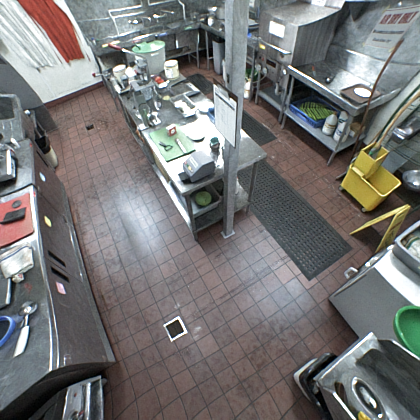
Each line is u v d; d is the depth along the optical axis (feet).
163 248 7.854
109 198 9.167
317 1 8.689
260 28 9.221
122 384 5.611
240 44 3.184
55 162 10.187
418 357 3.227
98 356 4.858
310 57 9.049
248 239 7.926
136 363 5.898
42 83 12.527
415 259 4.114
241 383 5.564
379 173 8.088
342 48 8.696
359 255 7.414
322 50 9.069
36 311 3.978
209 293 6.962
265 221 8.259
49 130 11.889
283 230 8.030
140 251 7.824
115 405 5.415
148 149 8.442
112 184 9.580
